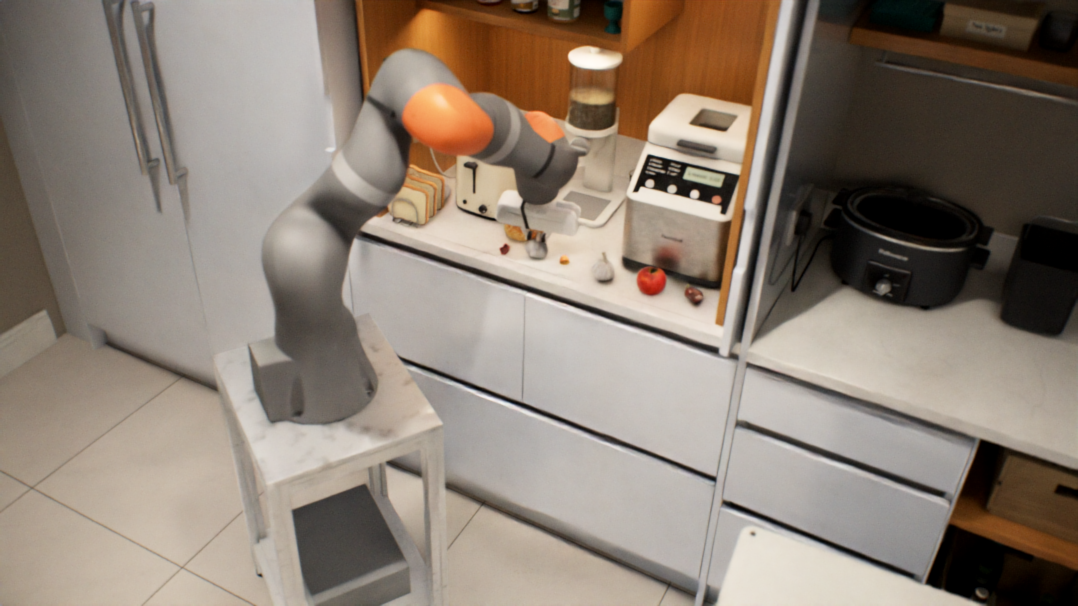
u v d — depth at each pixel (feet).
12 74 9.349
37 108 9.428
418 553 8.371
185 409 10.465
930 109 7.391
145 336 10.569
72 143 9.439
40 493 9.405
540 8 7.579
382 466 8.689
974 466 7.256
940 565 8.764
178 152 8.749
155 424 10.258
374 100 5.882
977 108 7.229
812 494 7.233
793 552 5.436
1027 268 6.772
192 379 10.881
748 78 7.904
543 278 7.438
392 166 5.950
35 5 8.676
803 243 7.667
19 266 10.655
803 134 6.243
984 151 7.358
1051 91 6.935
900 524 6.987
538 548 9.039
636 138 8.672
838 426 6.814
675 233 7.202
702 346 7.223
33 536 8.965
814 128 6.540
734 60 7.885
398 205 7.963
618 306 7.196
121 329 10.730
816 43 5.730
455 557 8.921
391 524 8.581
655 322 7.105
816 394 6.766
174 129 8.616
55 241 10.606
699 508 7.869
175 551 8.885
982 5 6.448
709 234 7.078
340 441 6.626
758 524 7.646
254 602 8.455
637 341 7.296
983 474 7.190
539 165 6.603
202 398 10.620
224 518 9.224
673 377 7.305
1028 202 7.393
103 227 9.905
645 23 7.193
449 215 8.192
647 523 8.256
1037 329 6.981
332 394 6.712
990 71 7.061
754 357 6.775
